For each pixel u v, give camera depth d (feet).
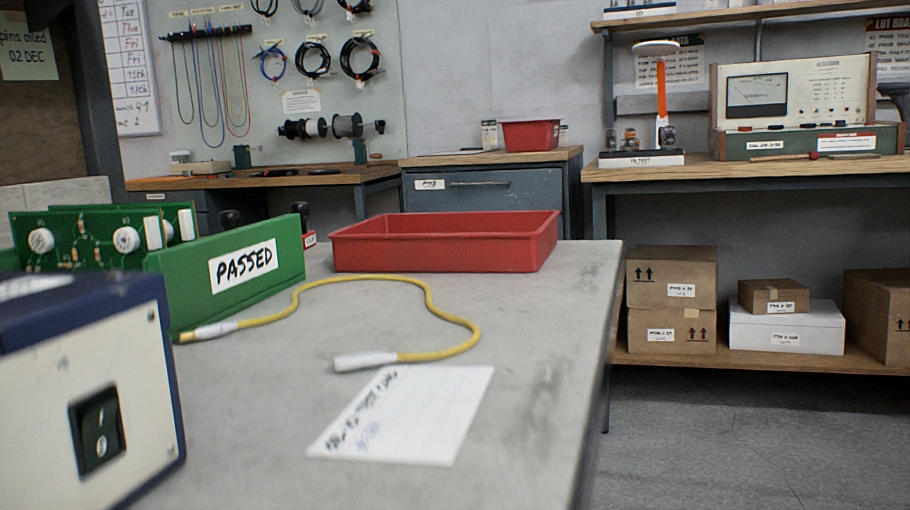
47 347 0.848
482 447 1.112
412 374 1.448
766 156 6.462
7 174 2.951
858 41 8.052
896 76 8.015
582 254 2.625
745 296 7.990
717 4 7.759
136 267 1.860
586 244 2.826
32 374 0.827
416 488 0.998
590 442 1.124
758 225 8.756
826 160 6.240
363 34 9.383
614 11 8.015
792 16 8.189
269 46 10.058
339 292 2.239
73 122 3.291
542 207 7.572
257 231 2.156
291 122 9.859
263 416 1.286
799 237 8.650
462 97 9.492
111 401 0.926
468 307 1.964
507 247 2.345
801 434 7.212
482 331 1.731
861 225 8.428
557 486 0.981
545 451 1.086
